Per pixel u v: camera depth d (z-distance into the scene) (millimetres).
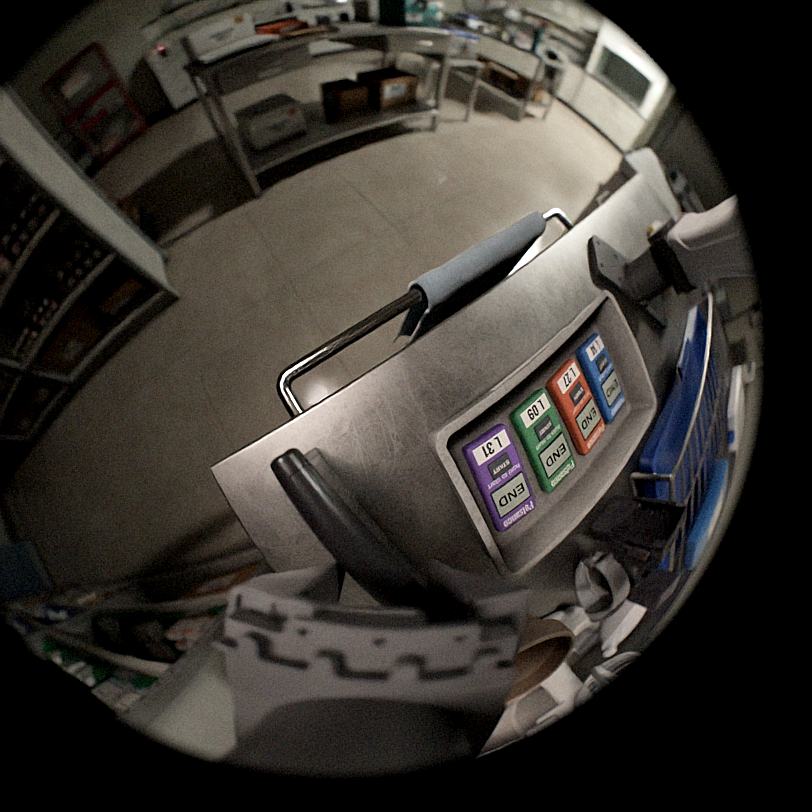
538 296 218
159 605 447
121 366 1226
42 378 901
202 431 1097
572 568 139
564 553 148
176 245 1392
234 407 1113
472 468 174
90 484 1062
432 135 1479
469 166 1370
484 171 1353
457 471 150
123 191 1719
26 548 752
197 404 1131
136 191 1667
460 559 167
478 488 174
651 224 230
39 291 804
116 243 811
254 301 1230
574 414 170
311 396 1097
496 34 924
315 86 1863
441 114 1573
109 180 1877
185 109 2127
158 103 2049
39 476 1093
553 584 139
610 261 209
